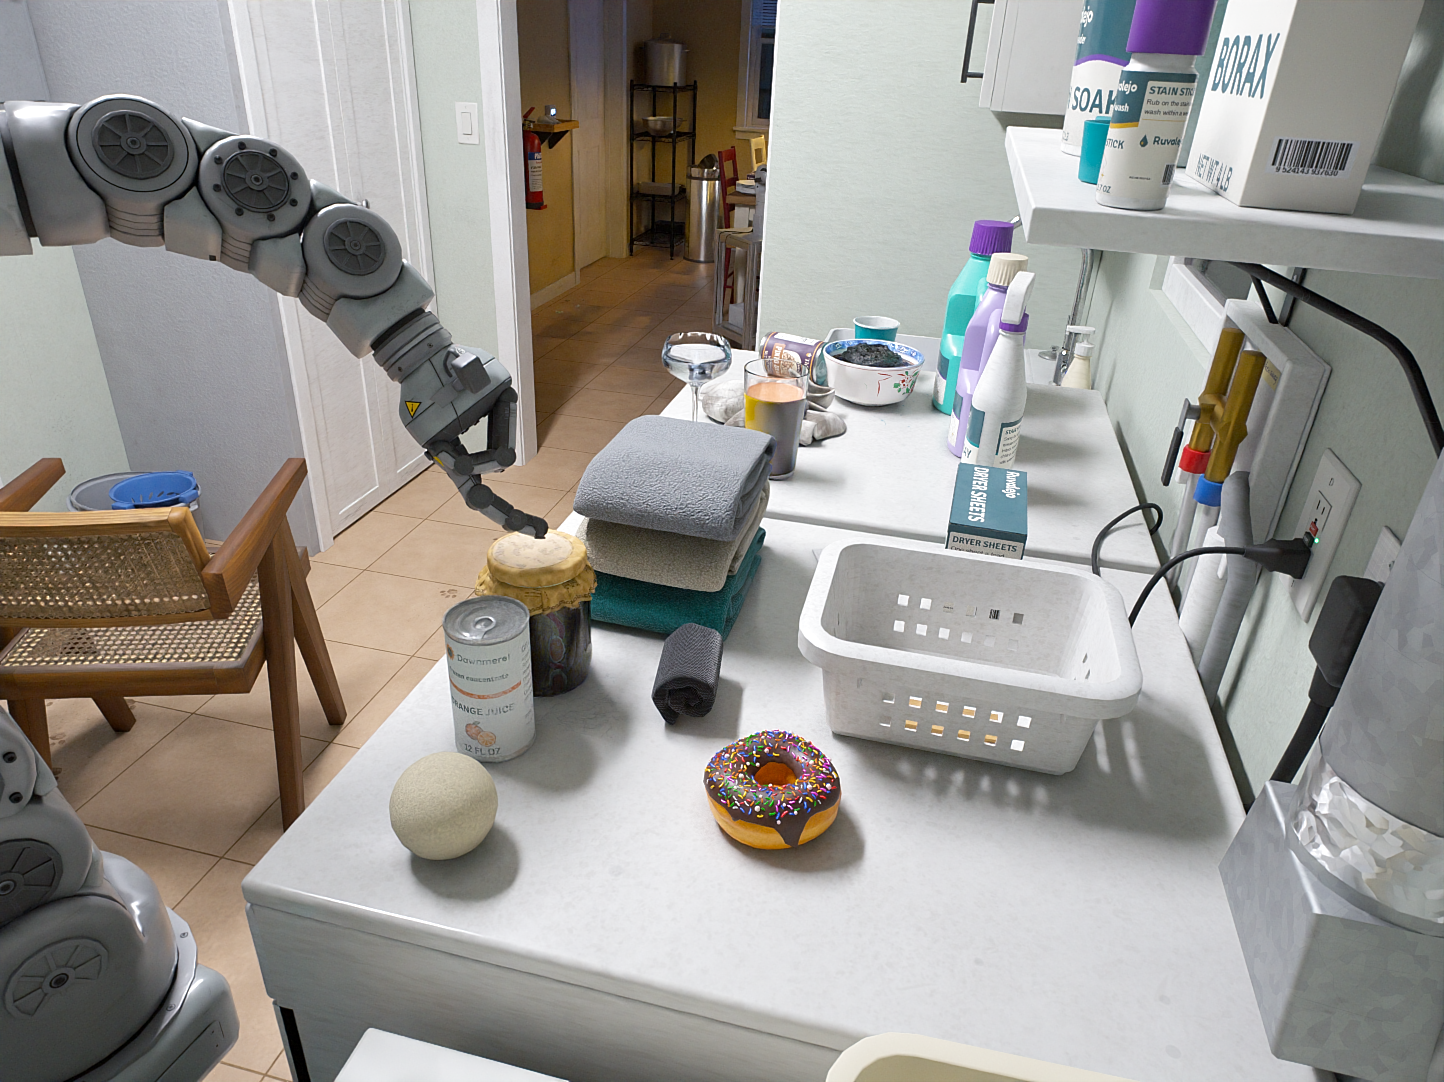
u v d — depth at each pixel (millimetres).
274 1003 720
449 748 795
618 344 5278
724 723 840
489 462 773
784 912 661
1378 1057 502
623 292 6344
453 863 686
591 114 6643
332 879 668
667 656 848
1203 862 720
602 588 957
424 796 651
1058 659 907
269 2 2513
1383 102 492
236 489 2993
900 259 2352
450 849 659
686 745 812
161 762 2181
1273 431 872
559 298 6124
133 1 2376
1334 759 496
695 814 740
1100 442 1497
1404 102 780
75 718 2302
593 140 6734
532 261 5764
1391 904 480
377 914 645
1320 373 841
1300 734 724
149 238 709
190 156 668
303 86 2688
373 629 2697
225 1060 1567
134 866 730
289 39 2606
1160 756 828
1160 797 782
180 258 2671
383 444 3349
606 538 941
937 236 2308
